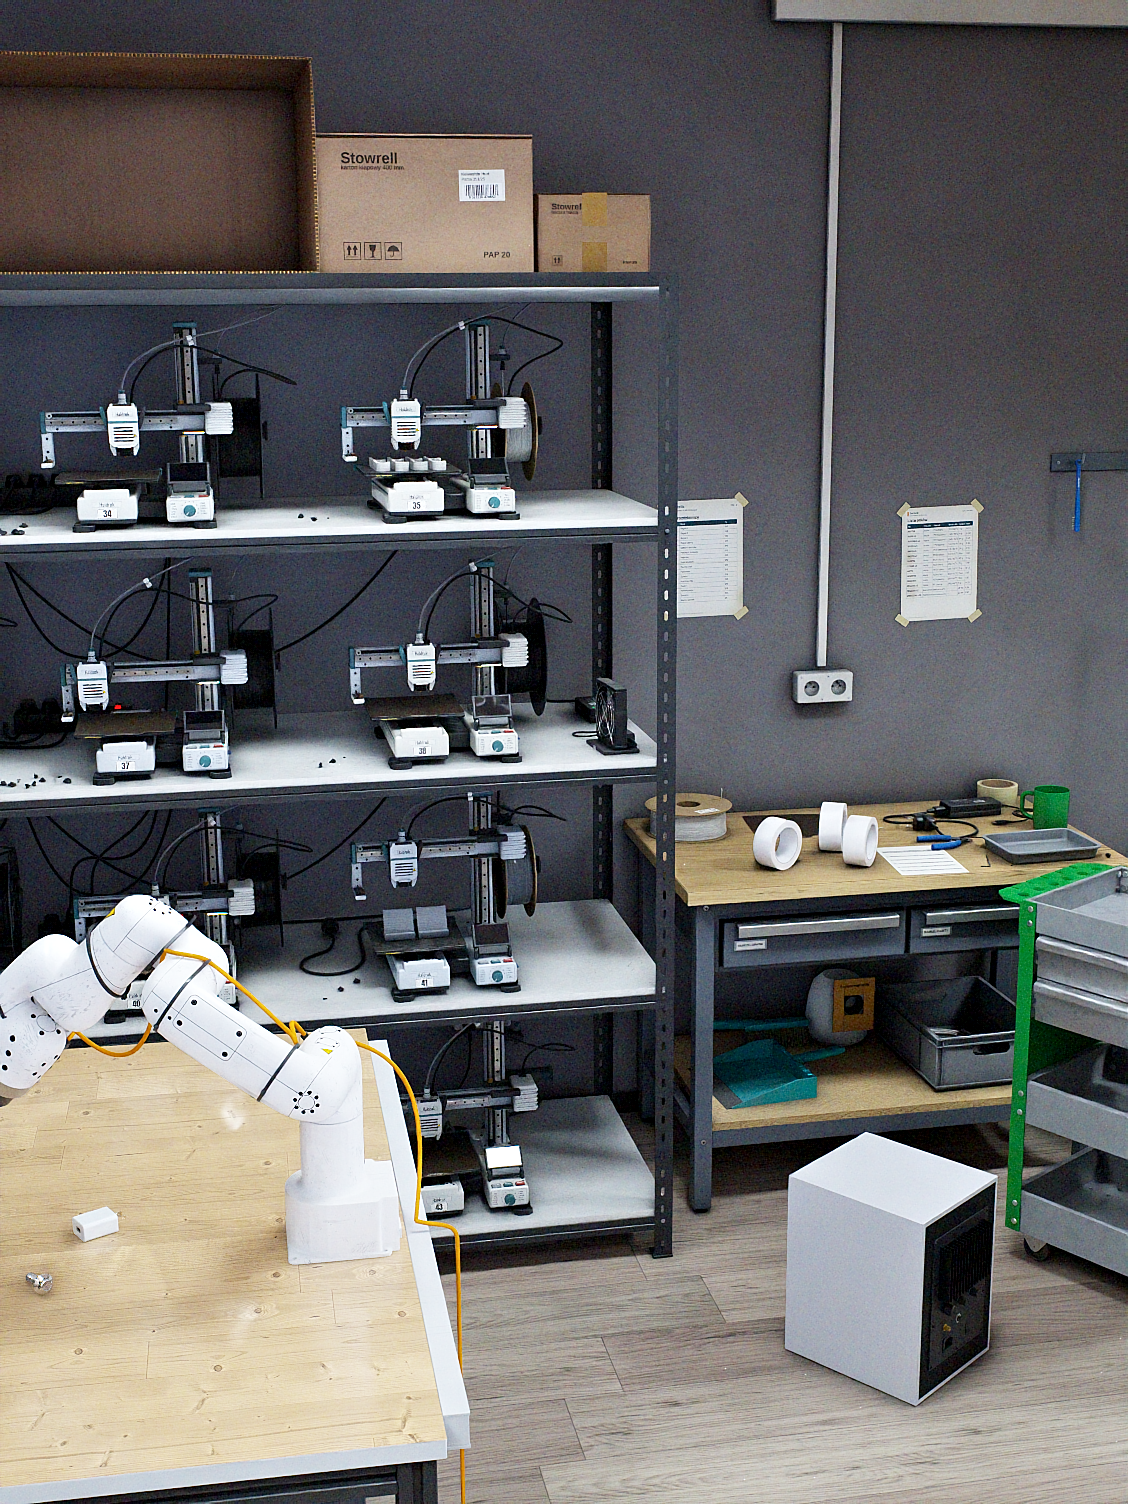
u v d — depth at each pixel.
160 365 4.031
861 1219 3.398
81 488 3.853
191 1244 2.409
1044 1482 3.171
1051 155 4.302
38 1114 2.803
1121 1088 3.969
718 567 4.371
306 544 3.454
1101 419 4.471
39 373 3.988
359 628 4.243
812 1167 3.528
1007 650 4.560
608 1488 3.163
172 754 3.626
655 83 4.096
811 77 4.158
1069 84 4.273
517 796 4.405
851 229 4.252
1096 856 4.127
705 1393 3.438
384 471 3.551
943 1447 3.270
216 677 3.683
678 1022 4.616
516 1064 4.559
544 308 4.160
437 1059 4.516
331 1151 2.356
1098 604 4.579
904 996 4.549
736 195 4.185
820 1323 3.508
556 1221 3.868
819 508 4.387
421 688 3.720
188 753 3.548
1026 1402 3.402
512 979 3.781
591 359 4.074
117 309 3.989
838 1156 3.573
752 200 4.194
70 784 3.518
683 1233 4.032
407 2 3.961
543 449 4.231
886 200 4.253
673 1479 3.186
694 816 4.250
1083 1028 3.680
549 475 4.247
